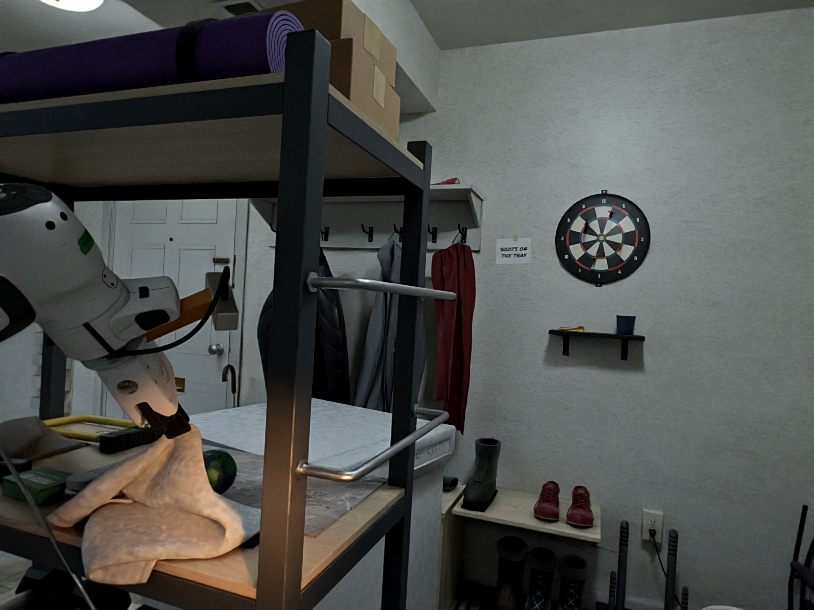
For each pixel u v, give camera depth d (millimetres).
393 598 890
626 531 2001
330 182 973
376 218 2484
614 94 2145
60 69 707
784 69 1944
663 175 2080
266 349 2476
